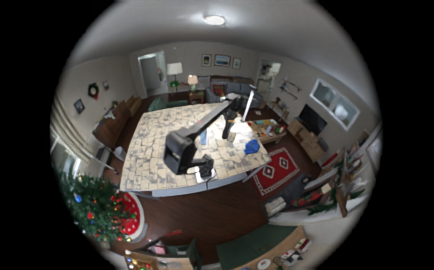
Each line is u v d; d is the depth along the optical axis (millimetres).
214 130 1081
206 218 1038
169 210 1036
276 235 481
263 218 1018
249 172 1645
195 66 3437
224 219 1042
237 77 4231
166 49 2441
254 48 2690
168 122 1115
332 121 1257
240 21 735
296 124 2316
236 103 487
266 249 328
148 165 688
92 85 671
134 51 1841
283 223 672
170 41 2087
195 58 3154
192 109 1362
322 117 1582
